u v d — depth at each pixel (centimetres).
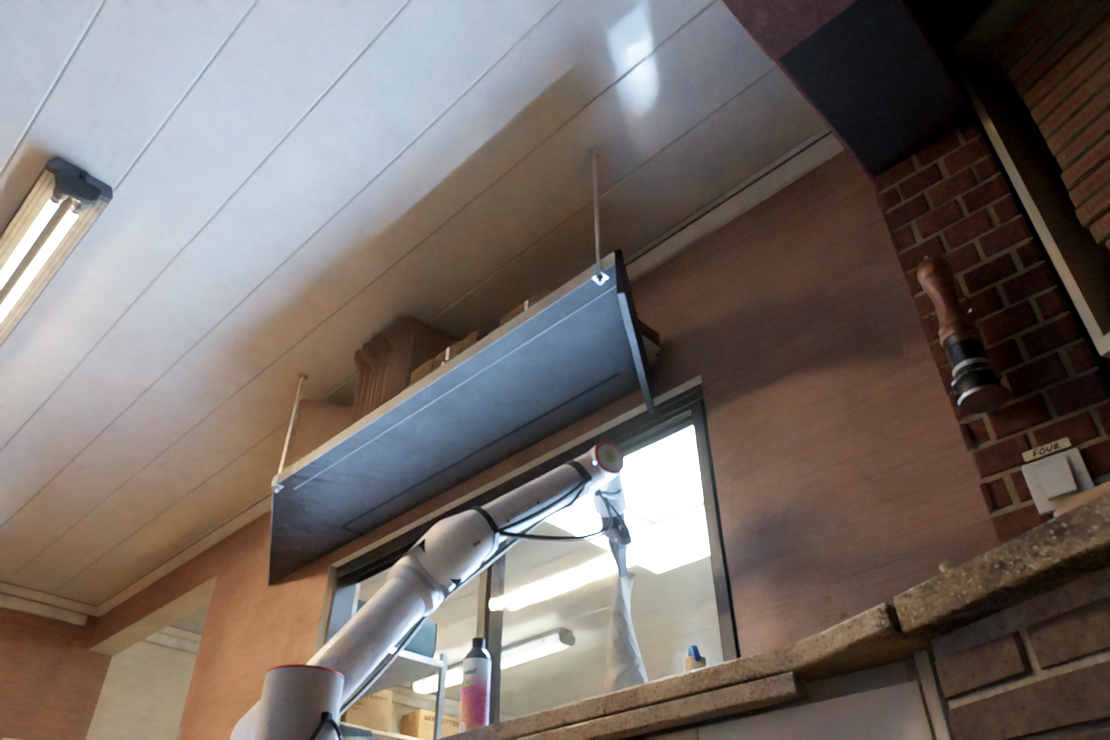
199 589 406.8
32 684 455.7
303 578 328.6
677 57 200.5
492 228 245.3
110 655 490.1
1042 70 155.8
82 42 196.8
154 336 286.5
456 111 212.5
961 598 76.8
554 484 163.5
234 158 224.6
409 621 148.3
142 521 401.7
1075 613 70.1
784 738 95.6
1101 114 142.4
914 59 157.1
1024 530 126.3
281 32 194.9
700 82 206.0
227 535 403.6
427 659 345.5
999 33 174.3
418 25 193.5
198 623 516.7
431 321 280.1
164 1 188.5
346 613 311.7
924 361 173.0
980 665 77.0
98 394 314.7
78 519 400.1
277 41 196.7
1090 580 69.9
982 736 74.9
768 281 215.6
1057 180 159.7
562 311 204.9
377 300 271.4
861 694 91.5
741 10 148.9
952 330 140.7
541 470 254.0
